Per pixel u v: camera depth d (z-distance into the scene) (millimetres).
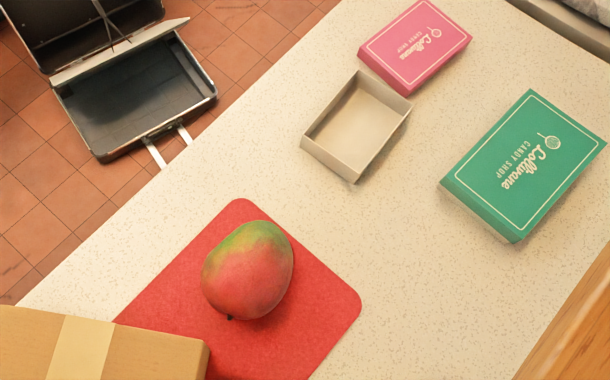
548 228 675
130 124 1678
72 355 462
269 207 670
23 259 1538
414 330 623
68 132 1688
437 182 692
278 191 679
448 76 751
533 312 637
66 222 1582
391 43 740
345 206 675
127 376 458
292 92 732
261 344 607
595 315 235
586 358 228
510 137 672
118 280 630
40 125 1692
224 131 707
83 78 1723
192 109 1664
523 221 632
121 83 1728
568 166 660
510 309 637
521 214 635
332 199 678
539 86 750
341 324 618
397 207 677
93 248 643
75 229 1575
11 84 1740
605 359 228
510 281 649
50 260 1540
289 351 605
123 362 461
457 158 706
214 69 1794
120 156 1665
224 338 607
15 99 1722
